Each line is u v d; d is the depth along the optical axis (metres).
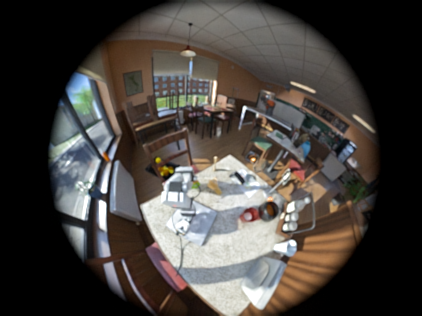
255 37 0.525
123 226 0.371
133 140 1.787
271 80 2.969
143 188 1.044
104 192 0.347
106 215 0.249
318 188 1.272
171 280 0.168
